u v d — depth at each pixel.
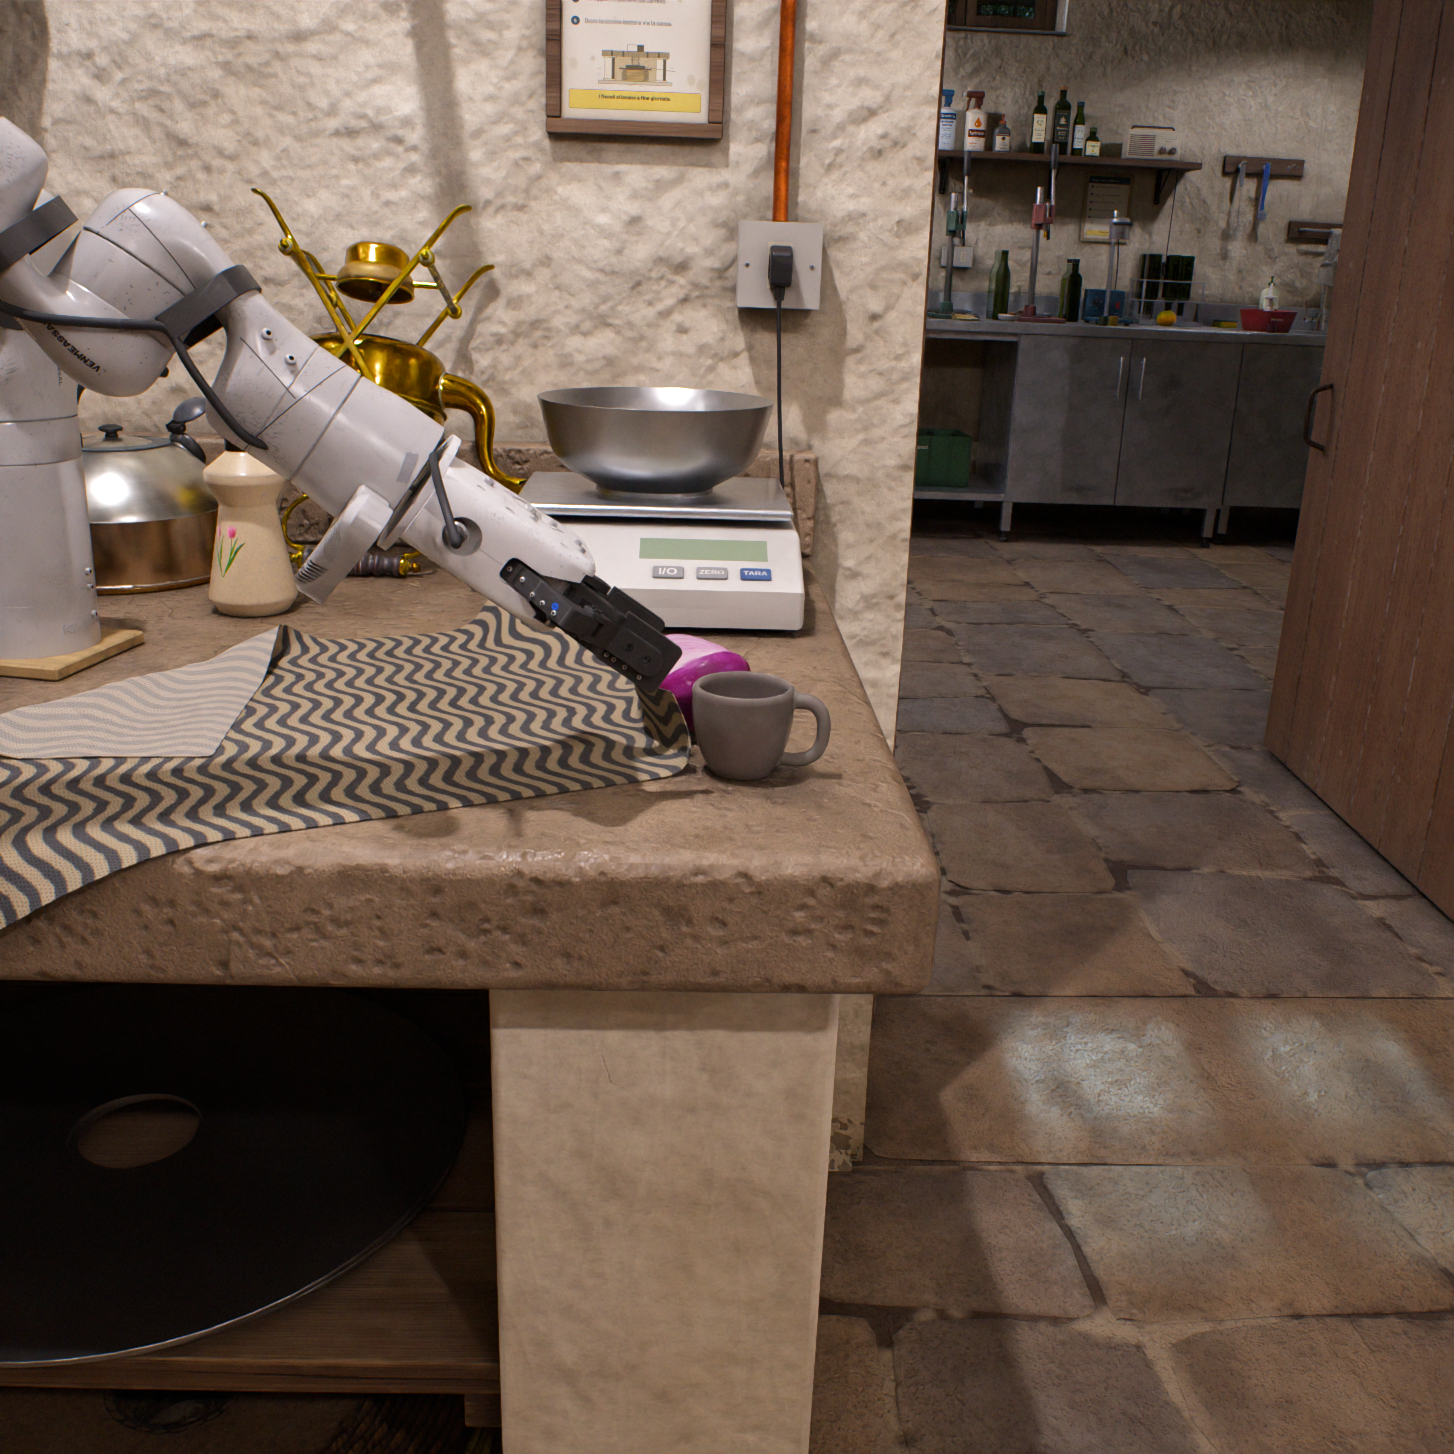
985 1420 1.408
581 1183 0.913
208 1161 1.161
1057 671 4.063
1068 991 2.267
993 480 6.093
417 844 0.752
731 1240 0.932
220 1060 1.307
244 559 1.175
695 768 0.879
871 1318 1.548
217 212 1.424
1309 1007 2.236
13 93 1.379
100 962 0.752
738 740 0.840
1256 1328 1.543
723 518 1.244
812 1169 0.917
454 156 1.416
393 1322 1.015
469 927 0.753
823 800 0.835
